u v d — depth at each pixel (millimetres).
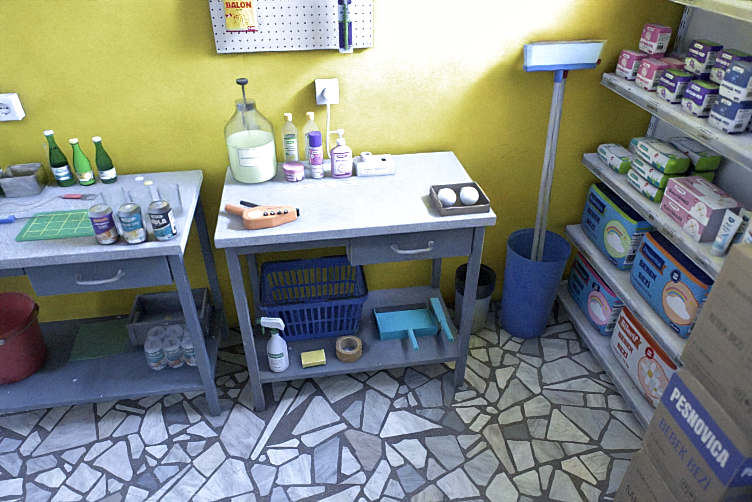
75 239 1613
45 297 2260
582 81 2076
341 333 2189
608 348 2250
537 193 2342
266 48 1809
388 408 2113
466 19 1877
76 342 2170
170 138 1956
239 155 1819
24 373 1995
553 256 2385
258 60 1848
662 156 1809
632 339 2051
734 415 1191
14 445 1972
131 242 1578
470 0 1843
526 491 1818
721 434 1231
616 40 2003
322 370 2042
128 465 1903
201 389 1989
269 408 2114
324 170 1990
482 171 2236
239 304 1786
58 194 1855
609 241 2153
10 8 1650
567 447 1962
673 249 1855
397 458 1925
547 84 2061
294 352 2123
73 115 1858
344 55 1883
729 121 1507
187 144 1978
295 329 2129
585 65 1913
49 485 1839
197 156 2010
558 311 2601
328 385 2211
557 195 2364
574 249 2559
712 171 1839
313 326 2133
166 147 1973
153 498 1799
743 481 1223
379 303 2376
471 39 1919
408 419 2067
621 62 1974
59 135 1889
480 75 2000
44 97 1811
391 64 1926
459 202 1774
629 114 2190
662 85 1764
